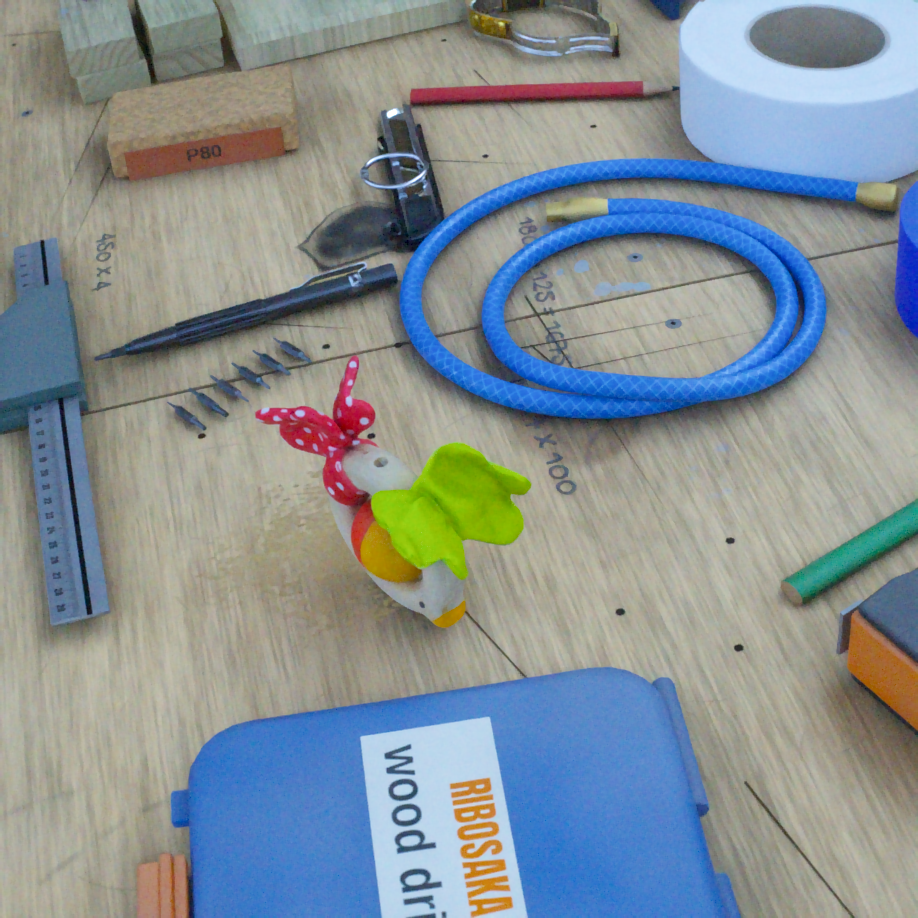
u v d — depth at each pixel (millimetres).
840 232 869
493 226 899
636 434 761
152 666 678
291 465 766
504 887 533
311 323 847
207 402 798
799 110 871
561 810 555
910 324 796
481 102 1004
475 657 668
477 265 873
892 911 558
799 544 698
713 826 594
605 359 804
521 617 682
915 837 581
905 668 600
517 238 888
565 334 821
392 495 630
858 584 678
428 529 624
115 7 1071
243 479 761
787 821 593
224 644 684
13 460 787
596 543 710
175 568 721
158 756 642
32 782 636
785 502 718
